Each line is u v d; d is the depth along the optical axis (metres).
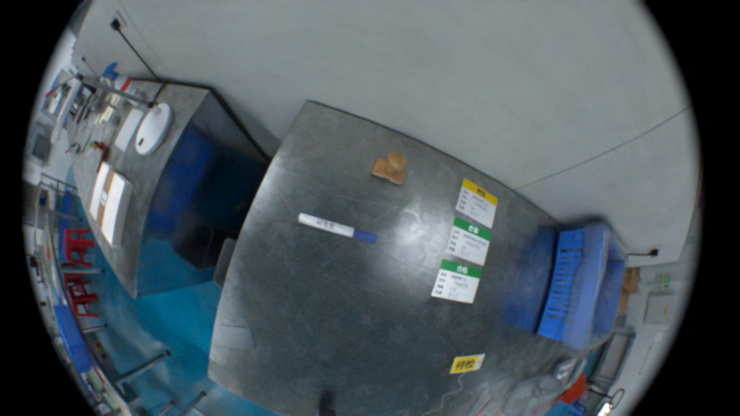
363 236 0.327
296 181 0.351
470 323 0.325
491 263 0.357
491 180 0.398
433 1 0.132
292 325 0.295
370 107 0.357
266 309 0.296
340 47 0.238
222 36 0.236
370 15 0.175
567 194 0.295
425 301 0.329
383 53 0.229
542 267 0.370
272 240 0.324
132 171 0.318
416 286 0.333
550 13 0.071
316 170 0.359
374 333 0.307
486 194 0.387
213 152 0.529
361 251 0.337
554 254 0.382
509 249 0.368
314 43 0.240
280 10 0.183
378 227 0.349
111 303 0.643
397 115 0.351
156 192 0.331
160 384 0.570
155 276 0.351
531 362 0.306
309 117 0.381
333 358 0.288
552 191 0.321
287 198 0.342
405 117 0.348
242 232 0.320
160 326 0.780
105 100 0.334
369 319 0.312
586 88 0.107
